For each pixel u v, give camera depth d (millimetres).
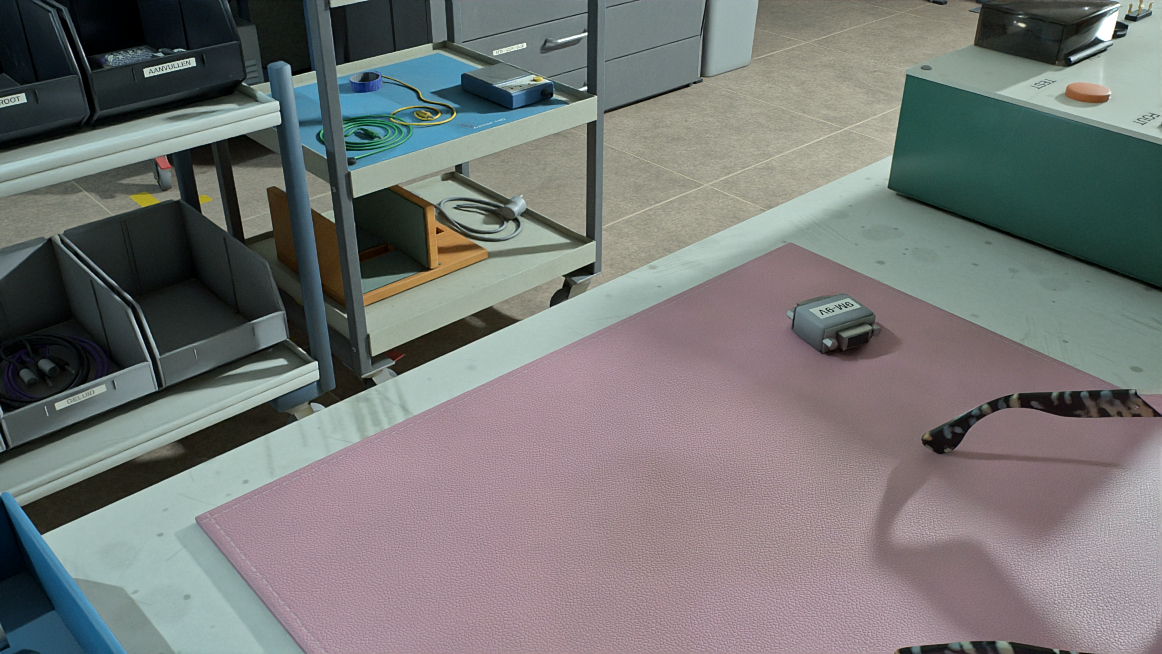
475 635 342
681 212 2592
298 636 341
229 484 409
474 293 1886
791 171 2810
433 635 342
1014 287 545
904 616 350
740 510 394
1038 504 398
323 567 368
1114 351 493
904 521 389
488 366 480
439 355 2042
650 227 2521
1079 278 553
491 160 2864
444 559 371
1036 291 541
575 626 345
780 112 3191
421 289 1917
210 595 360
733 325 506
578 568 368
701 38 3352
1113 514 393
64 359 1707
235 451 427
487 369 478
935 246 584
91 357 1713
